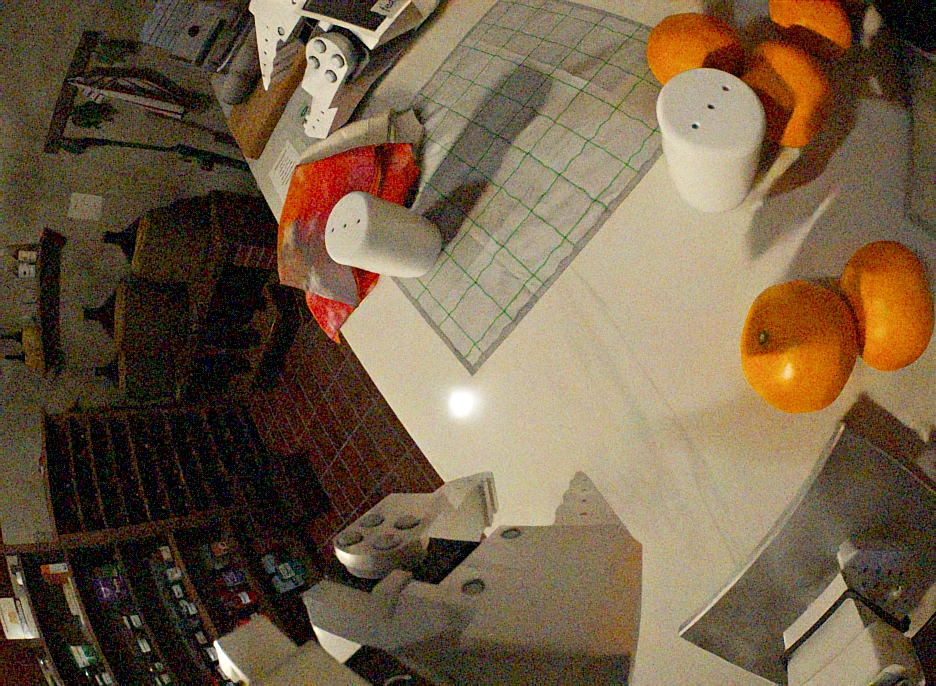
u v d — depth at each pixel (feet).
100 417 4.599
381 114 0.943
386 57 0.394
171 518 4.482
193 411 6.409
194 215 4.973
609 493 0.654
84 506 3.770
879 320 0.283
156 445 5.913
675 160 0.450
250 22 1.591
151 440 5.184
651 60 0.480
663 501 0.596
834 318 0.317
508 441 0.775
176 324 5.418
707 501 0.550
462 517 0.365
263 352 5.846
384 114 0.940
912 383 0.326
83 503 3.739
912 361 0.259
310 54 0.339
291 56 0.446
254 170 1.539
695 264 0.578
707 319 0.567
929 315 0.218
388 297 0.970
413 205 0.928
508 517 0.770
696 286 0.578
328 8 0.242
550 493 0.720
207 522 4.844
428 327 0.895
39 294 3.388
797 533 0.419
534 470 0.741
